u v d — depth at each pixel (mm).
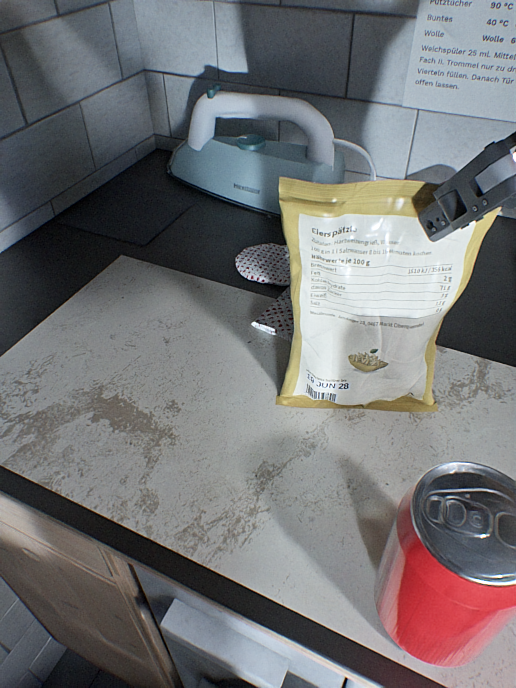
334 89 720
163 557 379
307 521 396
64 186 748
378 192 342
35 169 693
